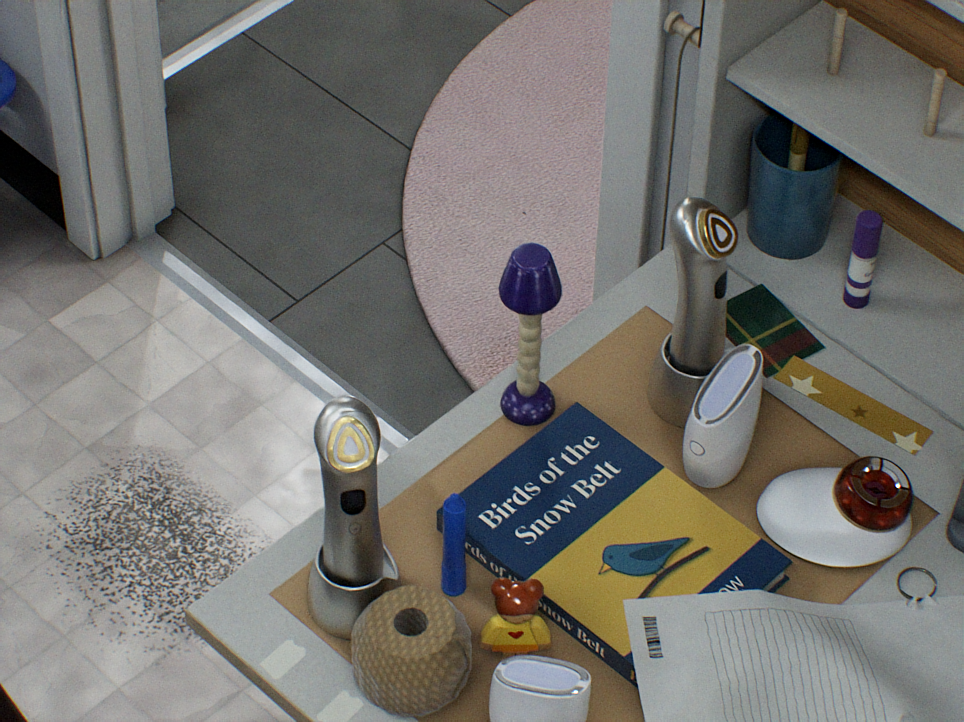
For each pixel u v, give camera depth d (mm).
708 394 1783
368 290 3211
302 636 1741
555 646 1738
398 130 3417
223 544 2928
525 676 1614
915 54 1890
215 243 3265
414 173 3347
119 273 3226
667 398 1864
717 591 1745
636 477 1814
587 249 3255
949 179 1798
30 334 3151
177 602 2869
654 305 1962
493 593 1668
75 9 2928
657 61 2132
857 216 1903
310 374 3106
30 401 3075
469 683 1716
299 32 3556
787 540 1785
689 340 1825
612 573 1755
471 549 1784
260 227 3286
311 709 1700
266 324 3165
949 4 1660
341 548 1687
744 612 1732
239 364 3121
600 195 2305
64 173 3159
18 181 3307
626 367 1917
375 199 3324
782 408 1890
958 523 1799
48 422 3052
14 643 2825
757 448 1863
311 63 3510
